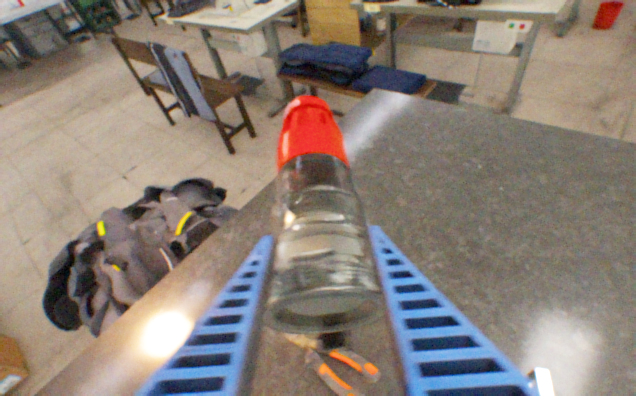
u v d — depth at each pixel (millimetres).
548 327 521
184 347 106
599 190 677
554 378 475
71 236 2181
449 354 92
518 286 574
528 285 572
